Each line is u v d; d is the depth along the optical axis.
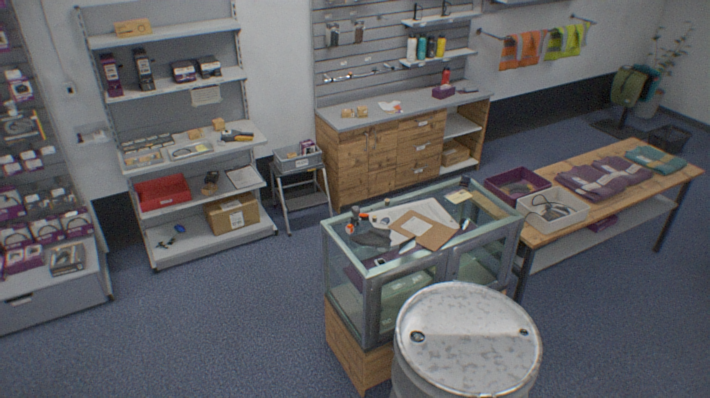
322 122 4.030
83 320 3.259
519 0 4.244
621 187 3.130
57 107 3.148
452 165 4.782
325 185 4.073
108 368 2.944
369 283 2.264
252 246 3.917
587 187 3.125
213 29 3.158
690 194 4.567
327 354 3.048
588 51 5.488
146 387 2.838
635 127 5.769
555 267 3.718
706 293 3.480
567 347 3.090
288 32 3.664
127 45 3.139
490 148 5.304
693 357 3.014
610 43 5.610
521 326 2.163
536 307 3.377
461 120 4.778
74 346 3.077
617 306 3.381
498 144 5.382
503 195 3.010
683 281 3.586
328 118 3.936
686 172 3.396
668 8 5.714
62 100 3.141
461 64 4.616
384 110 4.059
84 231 3.441
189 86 3.270
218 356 3.029
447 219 2.593
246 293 3.483
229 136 3.460
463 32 4.433
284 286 3.544
